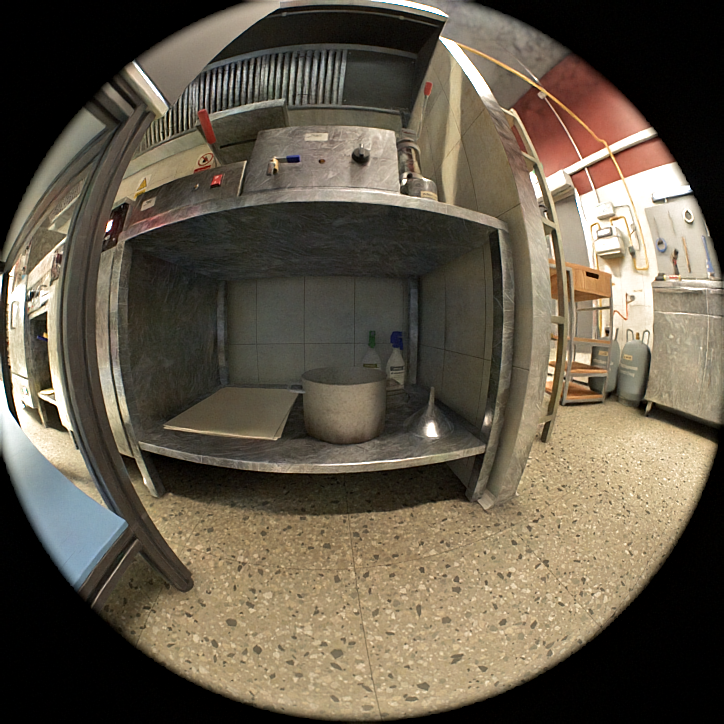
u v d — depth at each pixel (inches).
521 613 4.71
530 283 14.96
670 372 14.80
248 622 5.71
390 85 25.46
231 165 13.11
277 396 33.25
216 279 35.32
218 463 15.54
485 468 18.57
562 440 27.02
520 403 16.56
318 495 21.81
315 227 18.63
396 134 37.91
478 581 9.24
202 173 12.76
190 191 12.90
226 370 38.77
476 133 15.74
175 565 6.77
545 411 28.96
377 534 16.22
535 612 4.15
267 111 17.76
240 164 13.23
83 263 4.17
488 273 20.81
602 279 34.17
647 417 21.25
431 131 25.75
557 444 26.32
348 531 16.62
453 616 6.66
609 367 36.20
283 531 15.84
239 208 13.25
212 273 30.82
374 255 27.64
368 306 42.84
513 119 20.79
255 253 24.45
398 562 12.77
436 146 25.79
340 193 13.92
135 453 14.11
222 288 36.54
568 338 41.86
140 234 11.96
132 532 4.91
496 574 9.33
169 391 23.14
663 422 15.57
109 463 5.53
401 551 13.97
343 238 21.71
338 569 12.14
